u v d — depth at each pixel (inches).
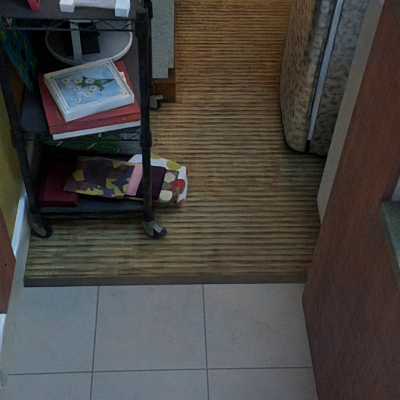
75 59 77.89
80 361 74.90
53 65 79.25
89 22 79.79
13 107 69.22
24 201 81.29
